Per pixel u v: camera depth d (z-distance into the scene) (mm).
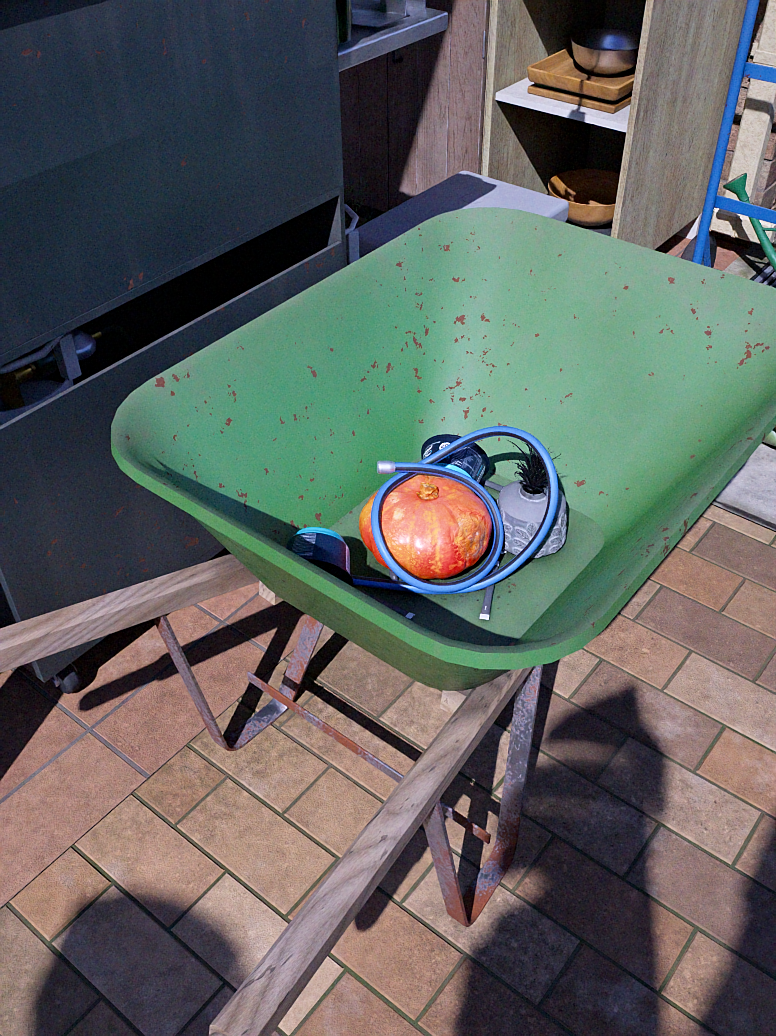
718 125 2723
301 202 1599
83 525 1512
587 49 2420
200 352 1298
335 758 1586
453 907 1317
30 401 1560
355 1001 1303
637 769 1567
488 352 1584
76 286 1317
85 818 1508
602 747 1600
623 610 1825
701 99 2556
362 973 1329
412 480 1361
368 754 1425
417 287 1563
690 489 1155
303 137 1540
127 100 1259
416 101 2636
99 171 1270
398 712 1654
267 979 810
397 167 2798
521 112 2646
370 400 1497
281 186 1547
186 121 1347
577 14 2664
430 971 1330
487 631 1284
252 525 1348
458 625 1292
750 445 1141
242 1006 786
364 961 1341
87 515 1510
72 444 1427
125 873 1440
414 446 1558
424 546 1280
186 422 1276
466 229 1611
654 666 1725
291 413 1393
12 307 1252
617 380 1483
